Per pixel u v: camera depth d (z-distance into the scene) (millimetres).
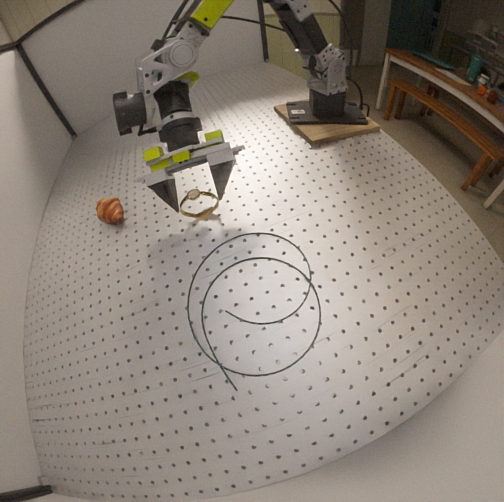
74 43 459
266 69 812
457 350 250
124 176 527
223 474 215
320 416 245
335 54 361
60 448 219
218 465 222
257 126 553
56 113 642
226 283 350
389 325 289
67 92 612
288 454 224
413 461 128
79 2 321
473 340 250
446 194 389
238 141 526
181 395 284
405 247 343
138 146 595
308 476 195
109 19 455
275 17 1184
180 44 221
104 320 339
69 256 421
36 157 514
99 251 414
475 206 1333
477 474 62
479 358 230
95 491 185
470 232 339
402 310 296
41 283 397
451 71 1200
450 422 148
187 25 208
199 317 328
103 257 405
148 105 275
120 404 268
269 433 241
